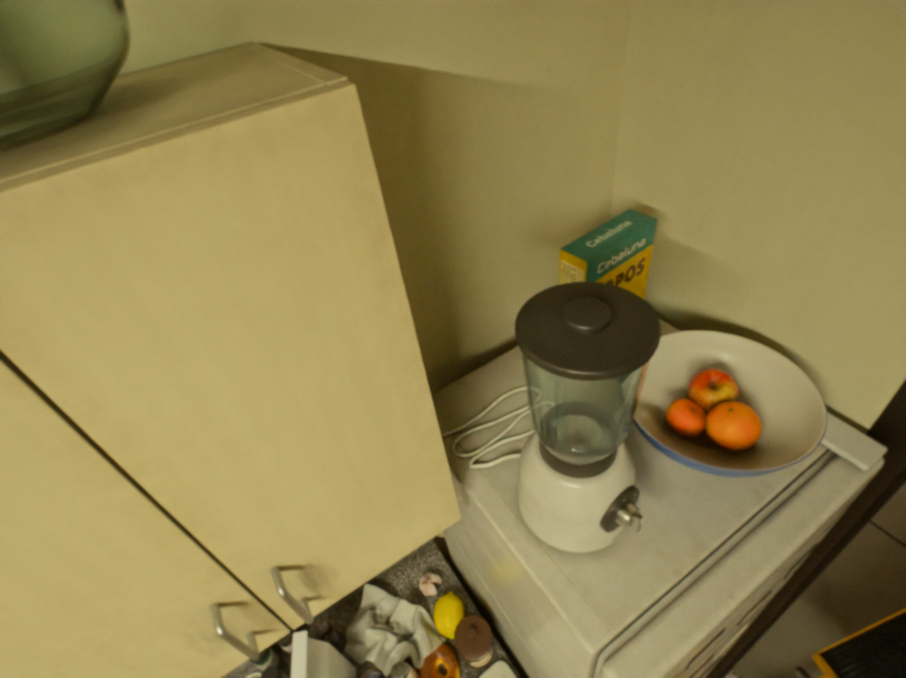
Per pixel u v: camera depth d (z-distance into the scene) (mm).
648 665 583
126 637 511
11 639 434
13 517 376
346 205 390
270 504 523
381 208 408
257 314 398
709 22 718
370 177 388
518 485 721
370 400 521
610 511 615
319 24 587
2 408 331
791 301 806
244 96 354
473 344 1055
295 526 564
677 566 658
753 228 806
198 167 320
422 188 784
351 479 574
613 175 1012
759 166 751
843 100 621
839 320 752
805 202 717
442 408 922
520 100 796
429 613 1234
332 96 341
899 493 2182
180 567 500
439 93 715
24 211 283
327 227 391
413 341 510
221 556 524
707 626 606
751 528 698
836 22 591
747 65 700
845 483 716
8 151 331
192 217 334
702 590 636
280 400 457
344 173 375
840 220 688
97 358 348
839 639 1810
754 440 720
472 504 799
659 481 754
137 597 490
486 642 1060
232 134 320
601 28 806
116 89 446
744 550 666
